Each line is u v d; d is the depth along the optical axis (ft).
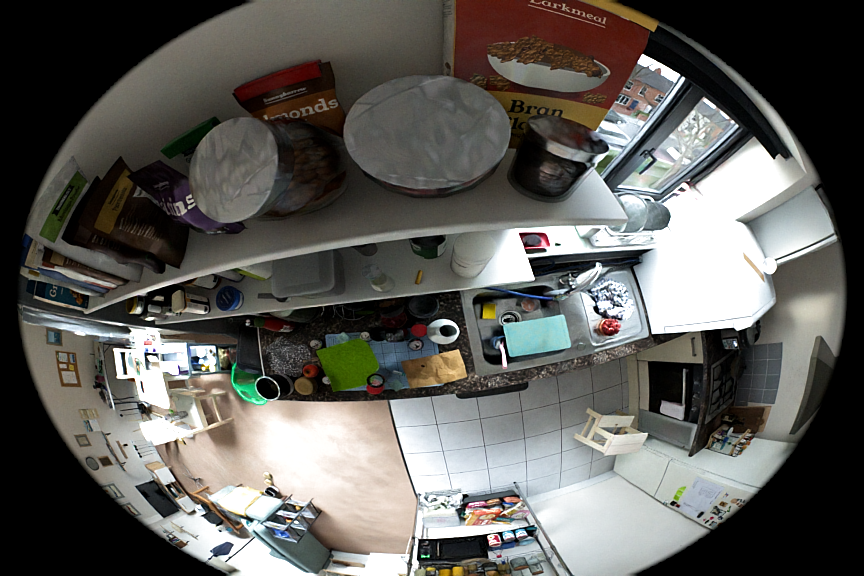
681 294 2.321
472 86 0.271
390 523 4.164
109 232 0.274
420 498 4.261
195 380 5.583
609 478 4.095
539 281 3.270
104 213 0.235
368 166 0.376
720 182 1.551
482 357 3.010
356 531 3.916
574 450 4.935
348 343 3.067
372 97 0.286
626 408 5.210
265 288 1.682
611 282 3.095
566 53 0.236
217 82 0.251
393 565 2.427
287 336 3.121
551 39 0.189
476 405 5.504
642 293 3.156
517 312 3.673
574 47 0.200
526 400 5.493
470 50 0.281
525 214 0.669
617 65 0.220
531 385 5.603
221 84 0.271
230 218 0.395
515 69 0.347
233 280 1.627
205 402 5.370
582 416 5.260
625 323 3.087
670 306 2.556
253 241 0.666
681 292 2.317
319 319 3.184
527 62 0.309
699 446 2.113
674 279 2.424
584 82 0.351
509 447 5.108
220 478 4.307
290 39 0.185
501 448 5.110
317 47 0.265
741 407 1.901
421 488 4.737
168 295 1.357
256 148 0.304
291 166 0.370
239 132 0.276
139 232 0.397
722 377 2.512
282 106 0.448
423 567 1.325
